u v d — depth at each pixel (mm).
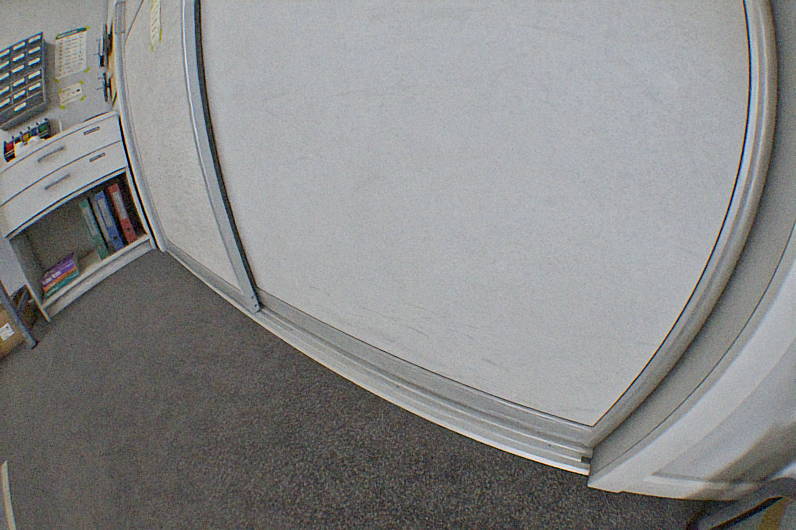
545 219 240
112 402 391
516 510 281
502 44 177
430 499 316
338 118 303
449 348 402
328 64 269
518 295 296
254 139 404
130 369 487
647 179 166
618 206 193
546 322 292
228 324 652
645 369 235
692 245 159
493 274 302
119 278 878
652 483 212
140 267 950
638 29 105
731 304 129
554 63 164
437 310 376
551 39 153
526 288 287
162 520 220
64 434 261
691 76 97
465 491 322
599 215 207
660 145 145
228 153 467
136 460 298
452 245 312
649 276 199
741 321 109
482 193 263
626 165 172
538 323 298
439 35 198
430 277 354
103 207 807
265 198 466
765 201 84
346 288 463
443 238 314
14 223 370
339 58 258
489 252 291
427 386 473
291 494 318
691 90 103
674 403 178
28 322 511
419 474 353
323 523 283
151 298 751
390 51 228
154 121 558
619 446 256
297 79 300
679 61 97
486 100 213
